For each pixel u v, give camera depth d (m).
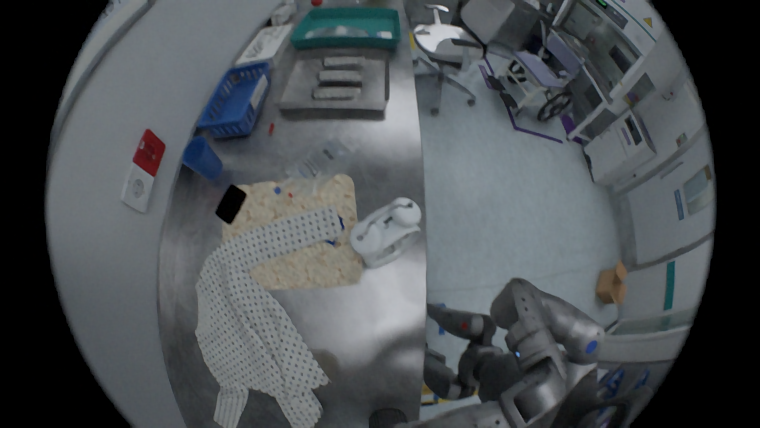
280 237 0.425
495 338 1.169
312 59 0.609
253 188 0.456
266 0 0.593
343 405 0.318
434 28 1.365
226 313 0.359
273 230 0.428
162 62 0.245
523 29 1.824
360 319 0.390
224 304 0.365
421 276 0.426
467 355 0.518
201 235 0.410
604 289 1.173
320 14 0.709
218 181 0.457
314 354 0.356
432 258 1.333
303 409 0.299
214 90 0.461
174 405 0.169
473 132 1.684
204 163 0.392
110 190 0.175
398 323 0.392
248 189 0.454
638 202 1.180
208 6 0.302
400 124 0.542
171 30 0.221
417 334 0.386
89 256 0.098
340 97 0.559
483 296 1.267
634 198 1.248
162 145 0.325
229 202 0.428
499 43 2.379
